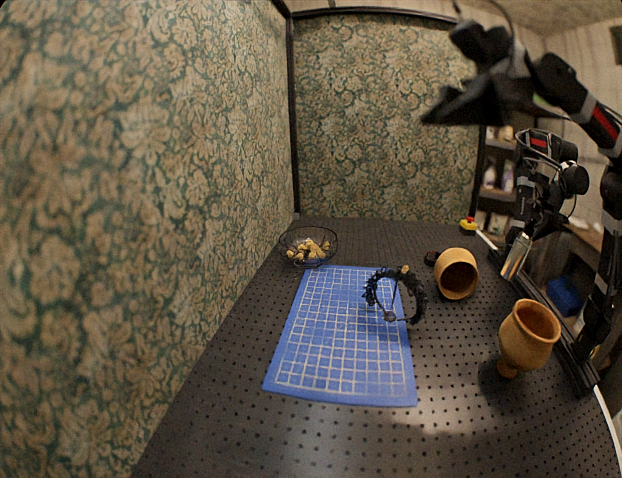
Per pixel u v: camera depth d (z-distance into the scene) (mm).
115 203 227
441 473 196
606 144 105
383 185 1039
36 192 105
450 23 607
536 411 212
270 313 554
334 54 814
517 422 215
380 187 1046
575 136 889
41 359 98
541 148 370
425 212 1047
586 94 100
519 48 141
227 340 471
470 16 1070
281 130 877
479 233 935
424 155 932
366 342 456
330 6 680
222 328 504
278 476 226
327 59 830
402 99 846
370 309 547
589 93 95
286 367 409
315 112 953
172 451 232
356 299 585
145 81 230
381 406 323
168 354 329
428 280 639
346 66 831
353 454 255
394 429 283
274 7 612
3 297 61
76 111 135
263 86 655
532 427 190
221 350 445
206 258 458
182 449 241
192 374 381
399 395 336
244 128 575
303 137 1015
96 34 114
